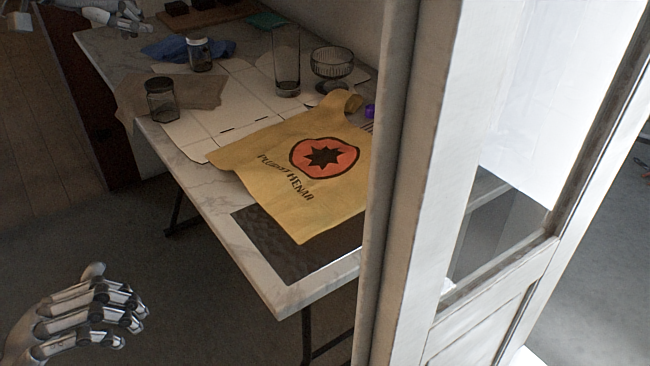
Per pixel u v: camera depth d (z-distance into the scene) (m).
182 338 1.461
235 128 0.998
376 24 1.155
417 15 0.363
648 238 1.803
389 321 0.596
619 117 0.649
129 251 1.735
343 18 1.256
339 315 1.529
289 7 1.464
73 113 2.470
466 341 0.841
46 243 1.763
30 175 2.071
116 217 1.872
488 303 0.769
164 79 0.987
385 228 0.517
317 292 0.682
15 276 1.642
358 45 1.246
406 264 0.510
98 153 1.862
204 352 1.425
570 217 0.781
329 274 0.702
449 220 0.504
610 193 2.005
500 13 0.355
